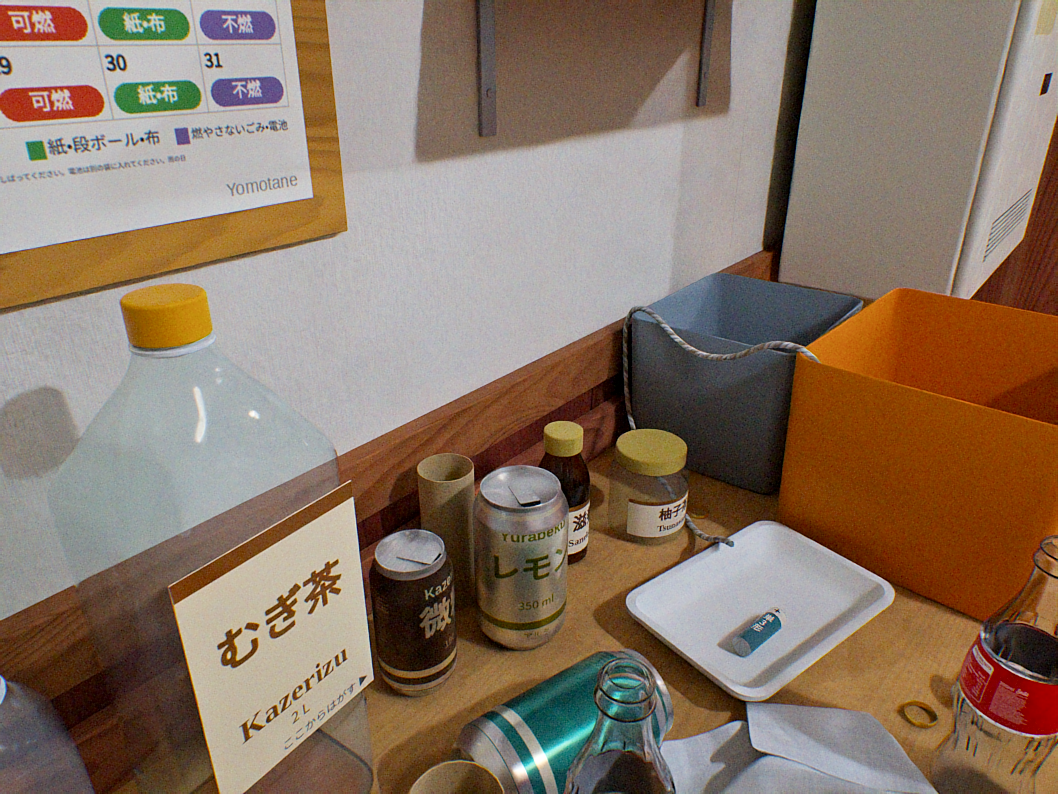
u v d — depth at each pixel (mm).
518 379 660
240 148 415
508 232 623
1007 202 994
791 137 1038
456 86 537
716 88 835
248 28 401
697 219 882
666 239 837
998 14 803
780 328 861
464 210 576
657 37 719
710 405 726
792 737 459
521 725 411
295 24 423
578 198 687
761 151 973
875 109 905
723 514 704
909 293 765
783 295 848
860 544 618
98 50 349
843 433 595
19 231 344
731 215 952
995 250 1024
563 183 664
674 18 733
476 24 536
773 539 645
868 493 598
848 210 961
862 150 928
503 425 658
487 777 330
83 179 359
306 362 498
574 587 610
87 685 428
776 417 689
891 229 937
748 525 688
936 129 872
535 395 684
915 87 872
